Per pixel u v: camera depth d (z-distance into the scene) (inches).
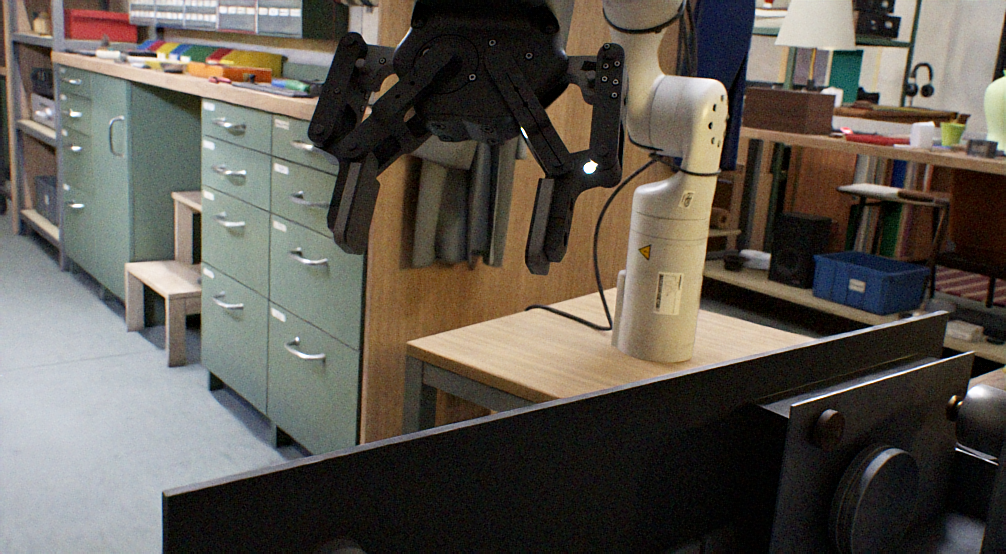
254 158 91.32
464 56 16.86
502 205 76.93
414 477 11.93
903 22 243.90
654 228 42.41
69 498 81.78
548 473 13.48
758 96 150.70
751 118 152.10
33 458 88.63
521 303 86.52
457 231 76.23
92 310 134.88
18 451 89.82
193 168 128.43
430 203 74.19
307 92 87.91
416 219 75.00
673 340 43.36
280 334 89.91
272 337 91.42
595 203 89.65
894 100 247.52
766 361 16.33
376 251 75.44
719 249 197.51
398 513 11.90
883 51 248.84
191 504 10.08
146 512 80.41
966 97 232.75
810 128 145.61
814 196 192.79
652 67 41.48
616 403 14.08
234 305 96.29
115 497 82.55
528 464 13.18
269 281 91.12
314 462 10.94
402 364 79.54
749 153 181.38
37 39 154.58
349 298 78.59
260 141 89.92
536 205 15.53
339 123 17.09
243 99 89.93
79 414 99.24
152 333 126.88
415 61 17.05
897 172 201.61
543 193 15.58
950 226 155.48
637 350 43.78
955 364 18.73
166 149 125.59
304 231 84.14
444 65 16.48
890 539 17.10
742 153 199.55
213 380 108.12
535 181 84.33
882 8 217.07
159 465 89.15
